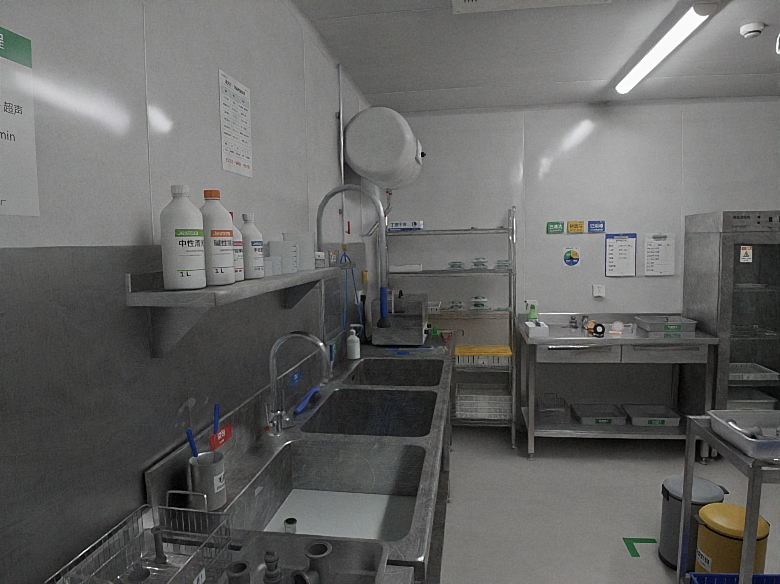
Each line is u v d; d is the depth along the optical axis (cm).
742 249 296.1
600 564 217.6
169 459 112.7
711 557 184.0
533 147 366.7
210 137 137.5
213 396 137.6
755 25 217.4
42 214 81.3
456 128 374.5
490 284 381.0
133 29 104.0
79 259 89.4
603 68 282.8
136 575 90.8
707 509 192.6
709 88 319.4
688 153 349.4
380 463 157.6
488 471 314.4
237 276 125.6
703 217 321.8
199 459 121.9
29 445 77.7
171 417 117.5
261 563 95.5
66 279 86.3
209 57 136.5
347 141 273.7
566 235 368.7
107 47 96.2
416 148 292.8
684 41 241.8
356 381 258.3
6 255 74.2
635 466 312.9
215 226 112.8
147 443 108.2
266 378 174.5
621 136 355.8
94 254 93.2
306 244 219.5
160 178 114.6
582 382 376.5
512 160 370.0
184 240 102.5
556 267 372.0
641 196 357.4
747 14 209.6
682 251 356.2
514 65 277.6
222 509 117.7
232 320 149.6
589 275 368.6
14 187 75.6
